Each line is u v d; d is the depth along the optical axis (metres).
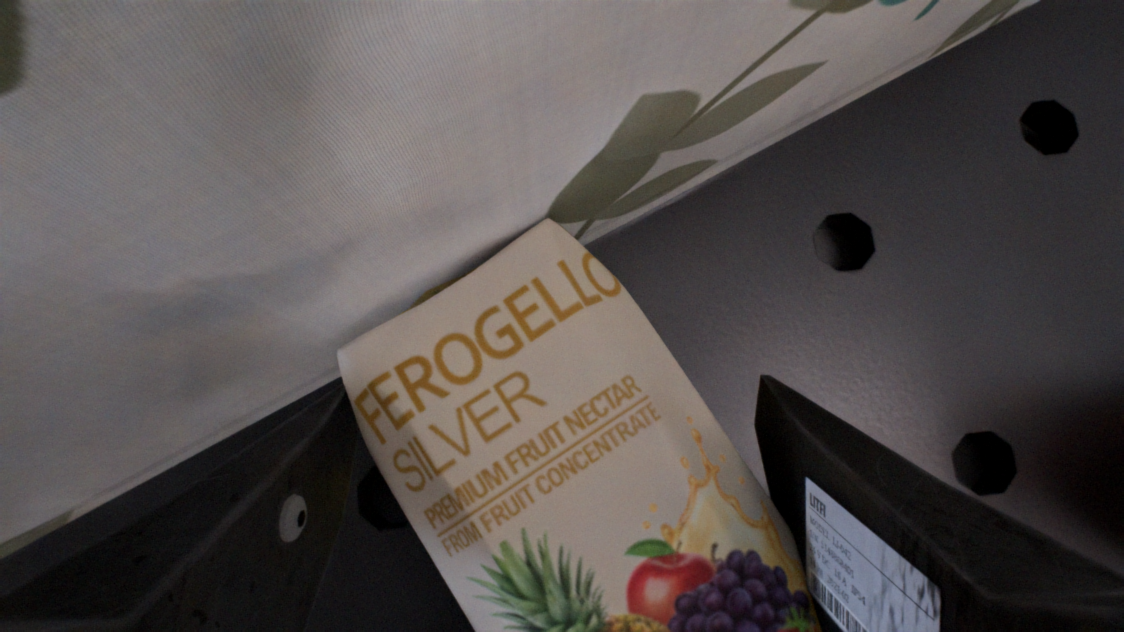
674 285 0.153
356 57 0.055
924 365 0.152
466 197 0.093
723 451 0.112
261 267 0.080
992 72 0.163
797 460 0.108
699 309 0.152
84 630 0.064
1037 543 0.079
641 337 0.114
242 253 0.075
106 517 0.143
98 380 0.086
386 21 0.053
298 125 0.059
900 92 0.161
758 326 0.152
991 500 0.147
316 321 0.108
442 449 0.105
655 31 0.077
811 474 0.104
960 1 0.131
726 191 0.157
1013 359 0.152
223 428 0.138
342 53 0.054
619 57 0.079
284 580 0.099
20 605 0.072
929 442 0.149
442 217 0.095
